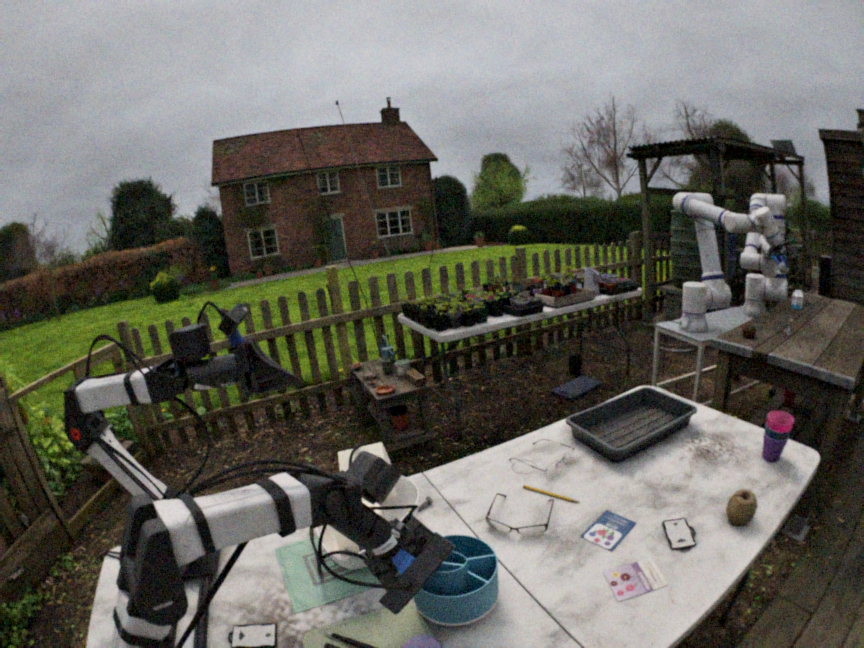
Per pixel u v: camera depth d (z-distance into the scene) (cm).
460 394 336.3
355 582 44.3
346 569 75.1
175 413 274.3
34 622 87.9
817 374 110.0
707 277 219.0
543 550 74.8
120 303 1371.7
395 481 57.3
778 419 82.8
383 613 63.2
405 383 251.7
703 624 100.6
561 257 1153.7
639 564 64.9
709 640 92.6
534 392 321.4
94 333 808.6
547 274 400.0
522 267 386.2
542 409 292.5
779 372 131.6
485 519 87.1
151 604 28.7
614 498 86.1
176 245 1559.4
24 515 126.3
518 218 1930.6
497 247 1727.0
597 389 311.1
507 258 1250.2
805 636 68.7
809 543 110.5
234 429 297.8
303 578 72.6
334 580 72.1
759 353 136.6
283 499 43.1
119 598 30.2
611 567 66.4
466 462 110.9
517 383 344.1
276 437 292.3
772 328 160.0
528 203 2914.6
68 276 1369.9
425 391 246.5
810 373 113.7
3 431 122.7
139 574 28.5
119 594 30.5
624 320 470.3
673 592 55.9
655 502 81.2
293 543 83.2
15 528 114.3
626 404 124.4
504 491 96.2
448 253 1617.4
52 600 108.7
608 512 81.7
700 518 71.9
